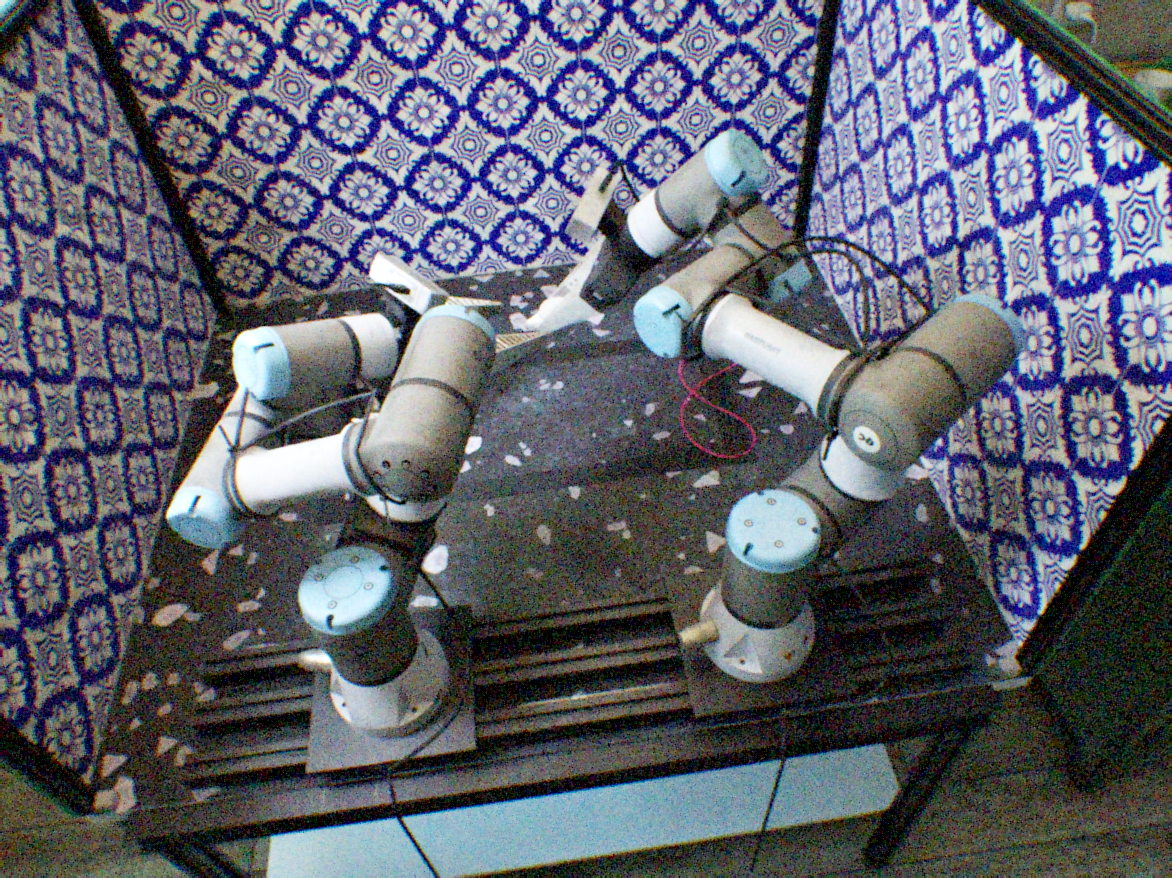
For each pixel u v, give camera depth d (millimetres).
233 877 1164
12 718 806
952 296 1024
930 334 669
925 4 991
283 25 1174
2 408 855
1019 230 866
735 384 1296
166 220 1319
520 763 916
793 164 1443
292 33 1184
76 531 961
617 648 967
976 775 1617
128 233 1184
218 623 1052
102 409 1054
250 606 1067
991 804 1578
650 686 966
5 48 902
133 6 1130
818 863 1526
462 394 685
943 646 947
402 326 804
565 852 1347
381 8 1176
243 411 734
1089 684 1497
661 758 912
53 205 998
